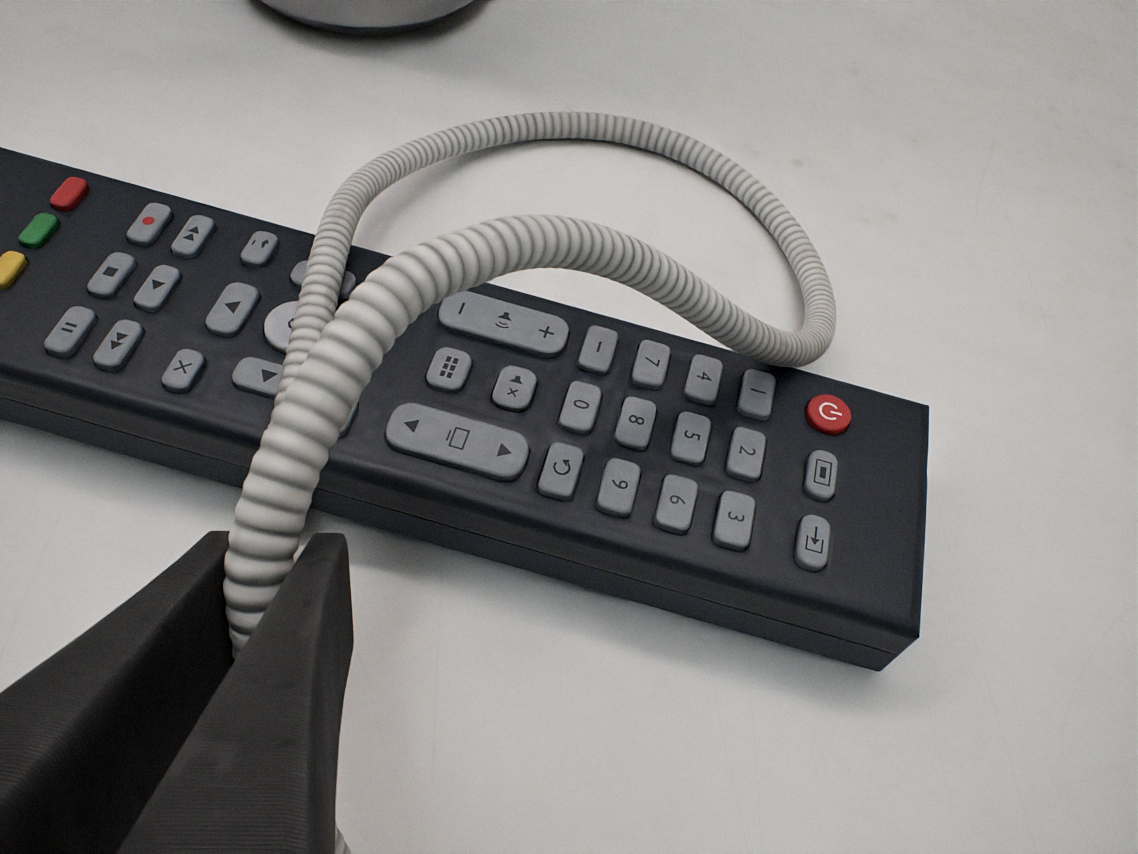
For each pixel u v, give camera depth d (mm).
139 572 170
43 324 168
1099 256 250
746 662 175
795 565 161
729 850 157
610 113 257
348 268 184
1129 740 176
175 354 168
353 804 153
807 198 248
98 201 185
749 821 160
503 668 169
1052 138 276
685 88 267
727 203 243
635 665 172
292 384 95
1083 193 264
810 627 164
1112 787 171
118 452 176
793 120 265
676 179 246
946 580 190
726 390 179
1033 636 186
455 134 229
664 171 247
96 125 230
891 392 215
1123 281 246
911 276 237
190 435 164
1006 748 173
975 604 188
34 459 179
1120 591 194
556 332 180
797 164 255
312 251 175
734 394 179
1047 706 178
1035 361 227
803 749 168
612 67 268
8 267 172
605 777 161
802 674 175
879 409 182
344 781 155
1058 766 172
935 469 205
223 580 96
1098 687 182
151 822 57
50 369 163
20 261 173
